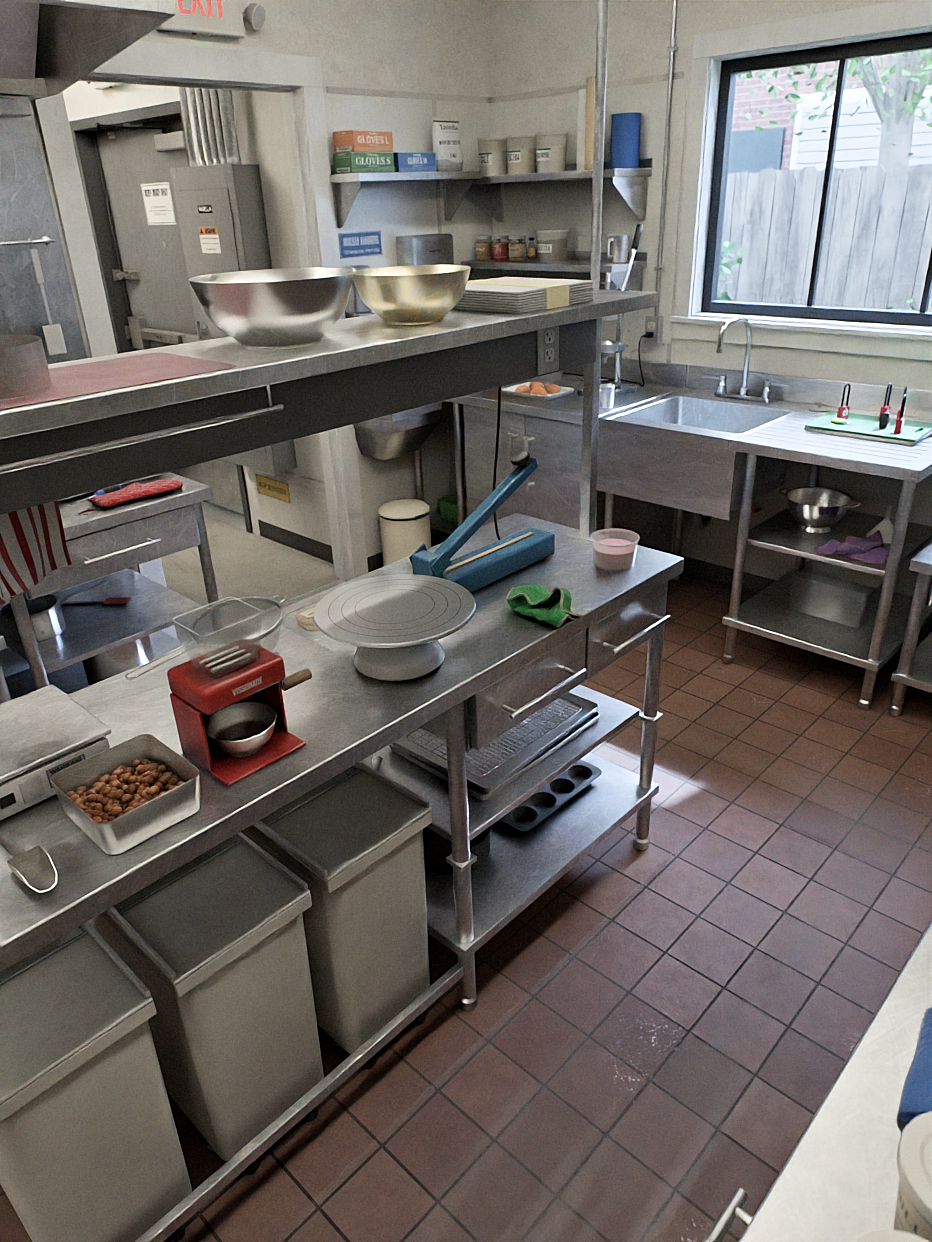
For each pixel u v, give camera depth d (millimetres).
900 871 2360
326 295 1308
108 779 1310
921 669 2993
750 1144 1704
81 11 2329
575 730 2194
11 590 1248
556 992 2044
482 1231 1579
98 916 1598
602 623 1906
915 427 3008
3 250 2753
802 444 2955
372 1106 1803
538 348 1842
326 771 1389
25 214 2769
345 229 3660
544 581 1986
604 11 1722
